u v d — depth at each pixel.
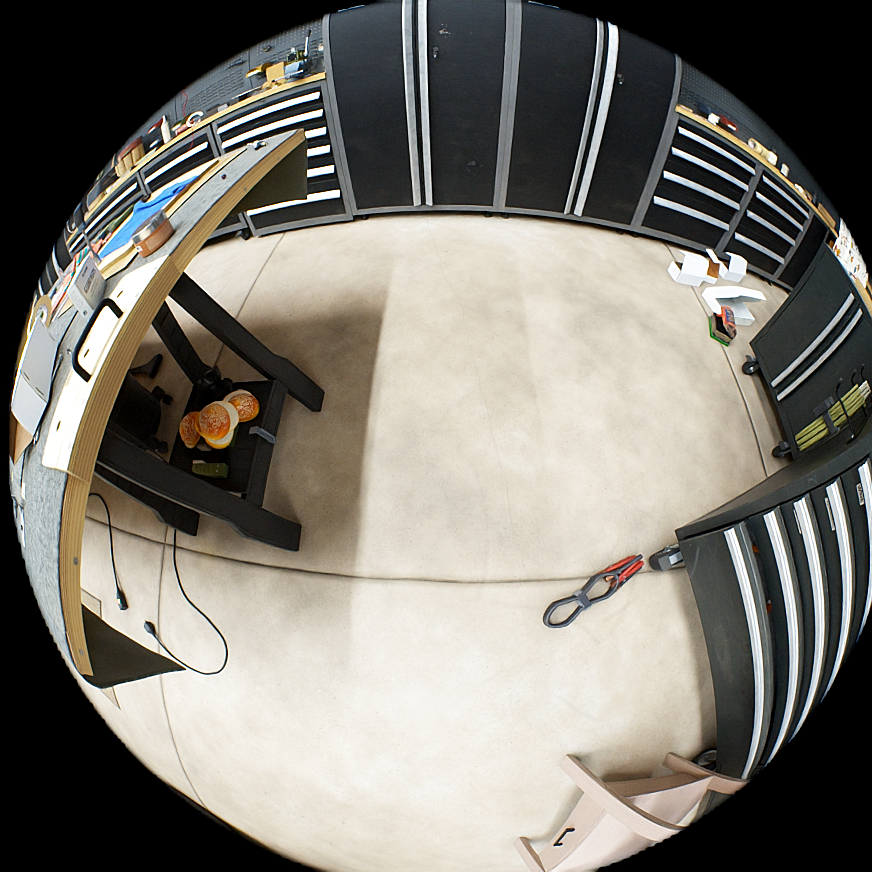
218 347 1.246
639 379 1.170
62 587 0.131
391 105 0.974
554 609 0.806
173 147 0.797
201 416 0.674
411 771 0.649
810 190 0.782
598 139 1.054
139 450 0.453
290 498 0.980
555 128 1.059
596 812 0.394
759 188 0.943
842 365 0.578
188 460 0.773
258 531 0.765
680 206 1.294
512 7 0.352
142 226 0.276
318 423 1.087
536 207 1.499
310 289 1.370
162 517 0.711
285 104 0.844
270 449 0.849
